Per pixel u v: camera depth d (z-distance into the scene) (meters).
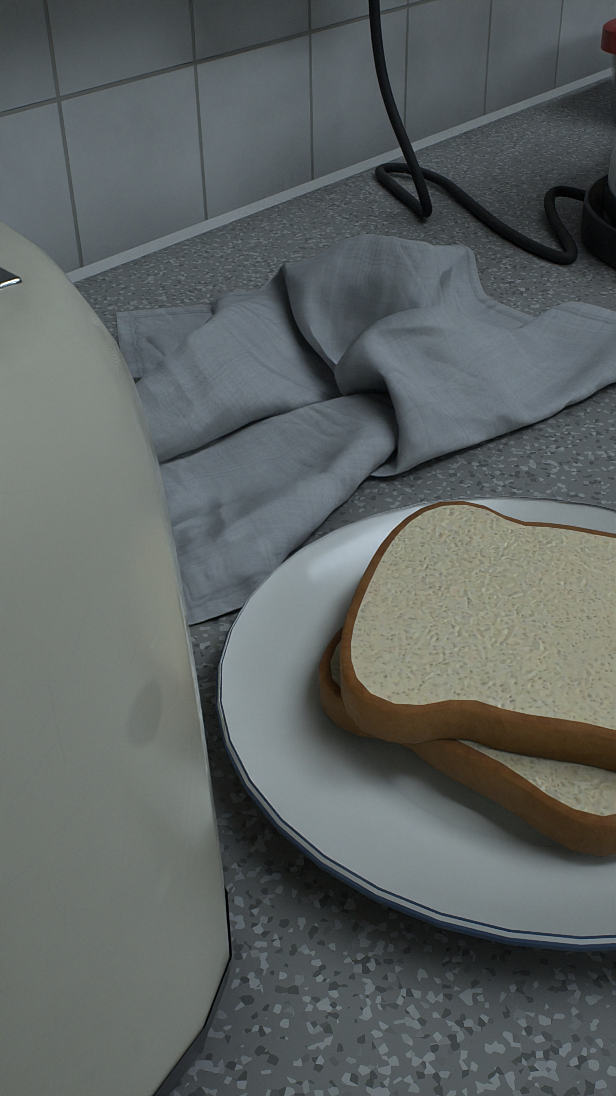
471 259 0.646
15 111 0.612
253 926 0.316
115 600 0.198
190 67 0.687
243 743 0.346
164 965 0.248
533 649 0.345
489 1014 0.294
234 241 0.726
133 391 0.212
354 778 0.345
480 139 0.886
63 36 0.616
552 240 0.716
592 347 0.577
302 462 0.499
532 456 0.511
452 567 0.379
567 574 0.374
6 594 0.176
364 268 0.543
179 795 0.237
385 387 0.530
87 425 0.188
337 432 0.504
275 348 0.546
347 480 0.474
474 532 0.395
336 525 0.471
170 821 0.233
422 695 0.330
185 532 0.454
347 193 0.794
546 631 0.351
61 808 0.201
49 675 0.188
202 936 0.264
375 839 0.321
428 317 0.518
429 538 0.393
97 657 0.198
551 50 0.954
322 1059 0.285
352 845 0.317
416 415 0.490
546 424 0.533
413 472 0.502
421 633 0.352
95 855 0.213
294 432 0.512
